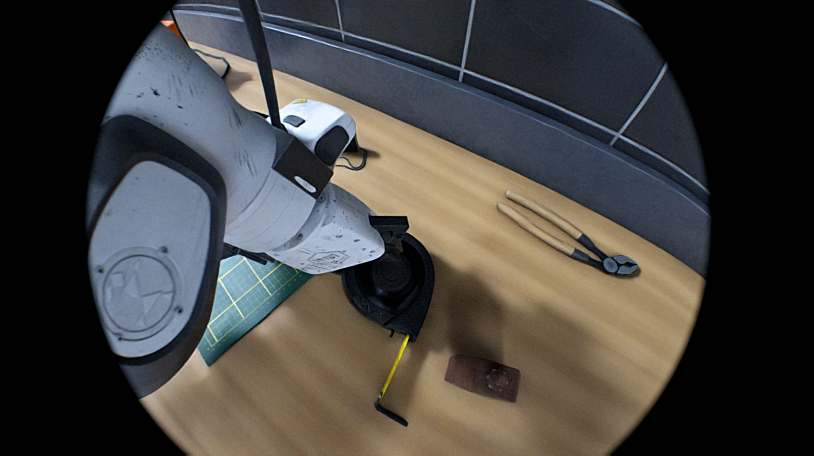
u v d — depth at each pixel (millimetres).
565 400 318
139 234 81
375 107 572
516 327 366
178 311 92
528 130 409
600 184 402
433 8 362
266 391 333
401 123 557
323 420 318
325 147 193
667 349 335
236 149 139
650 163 344
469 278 401
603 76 304
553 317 370
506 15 317
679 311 359
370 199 470
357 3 418
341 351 357
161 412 311
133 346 77
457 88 425
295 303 389
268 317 379
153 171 87
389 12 403
